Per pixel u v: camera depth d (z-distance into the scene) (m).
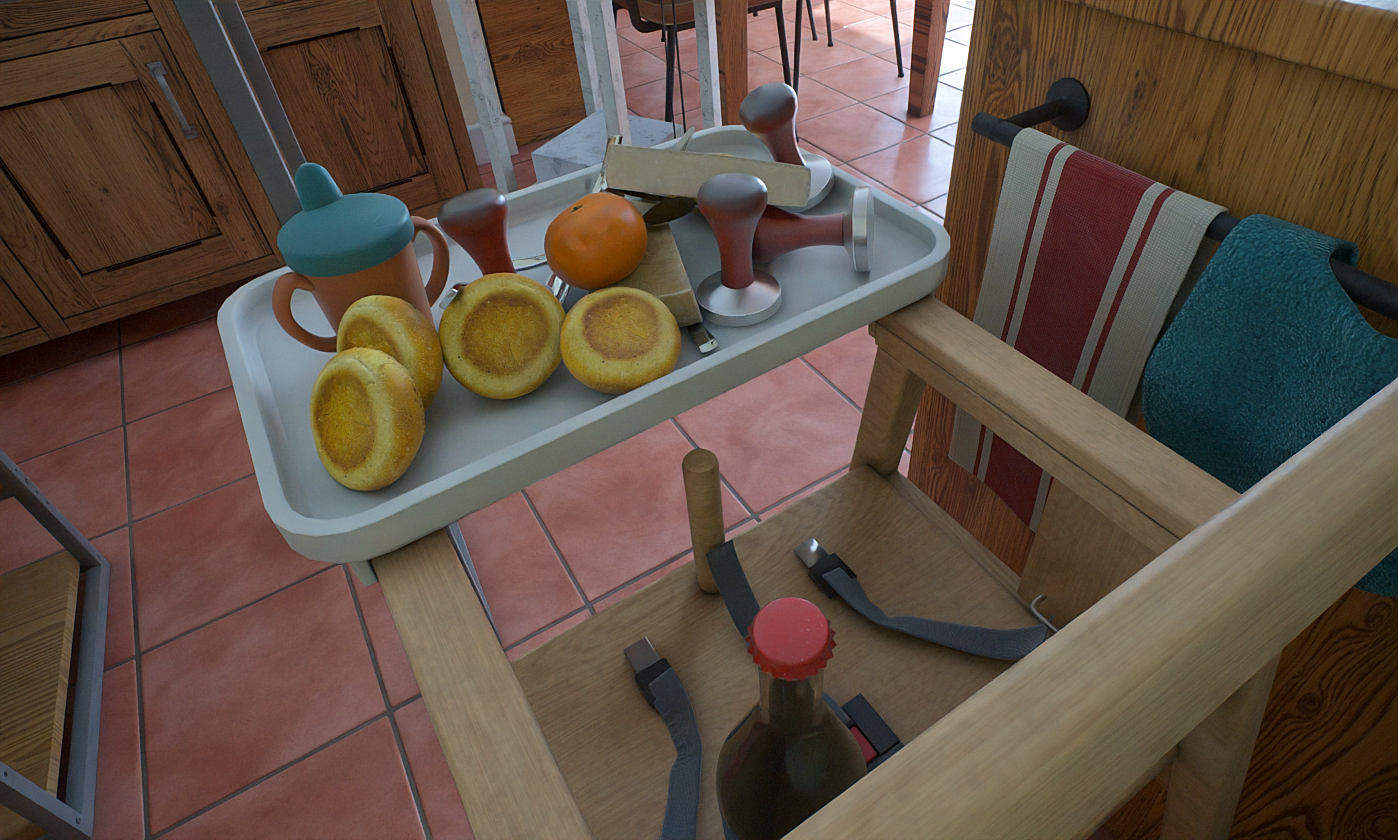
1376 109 0.448
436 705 0.348
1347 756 0.630
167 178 1.665
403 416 0.409
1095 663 0.132
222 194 1.728
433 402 0.486
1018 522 0.874
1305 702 0.644
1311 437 0.461
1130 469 0.423
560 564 1.307
